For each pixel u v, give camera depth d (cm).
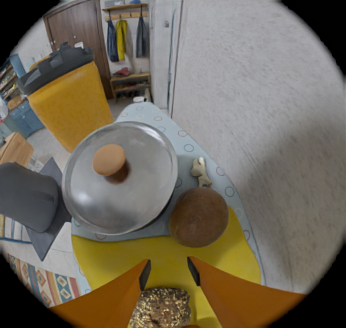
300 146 9.0
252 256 12.5
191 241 10.6
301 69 5.0
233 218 17.1
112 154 10.8
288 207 11.1
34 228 14.6
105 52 115.6
